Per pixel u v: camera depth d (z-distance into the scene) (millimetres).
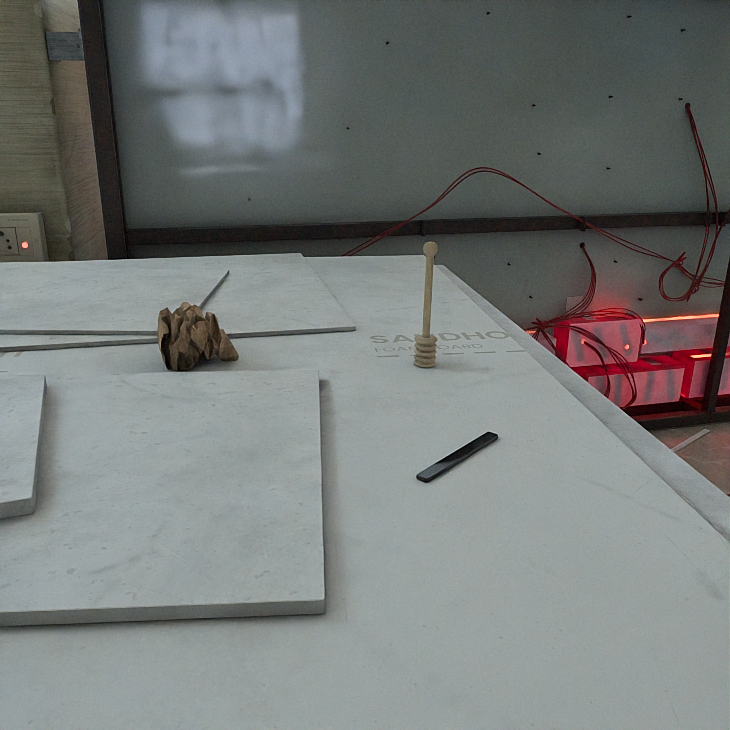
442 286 921
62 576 334
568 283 1480
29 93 1100
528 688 283
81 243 1250
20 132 1116
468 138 1324
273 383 570
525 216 1405
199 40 1158
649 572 354
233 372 593
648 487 434
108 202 1113
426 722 267
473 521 397
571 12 1293
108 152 1089
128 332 696
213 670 291
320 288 883
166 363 630
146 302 795
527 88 1320
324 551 369
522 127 1343
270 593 324
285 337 712
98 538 364
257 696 278
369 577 349
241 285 895
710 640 309
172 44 1150
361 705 274
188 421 500
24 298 807
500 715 270
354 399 562
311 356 658
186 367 620
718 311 1600
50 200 1157
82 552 352
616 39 1331
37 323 715
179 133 1197
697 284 1515
